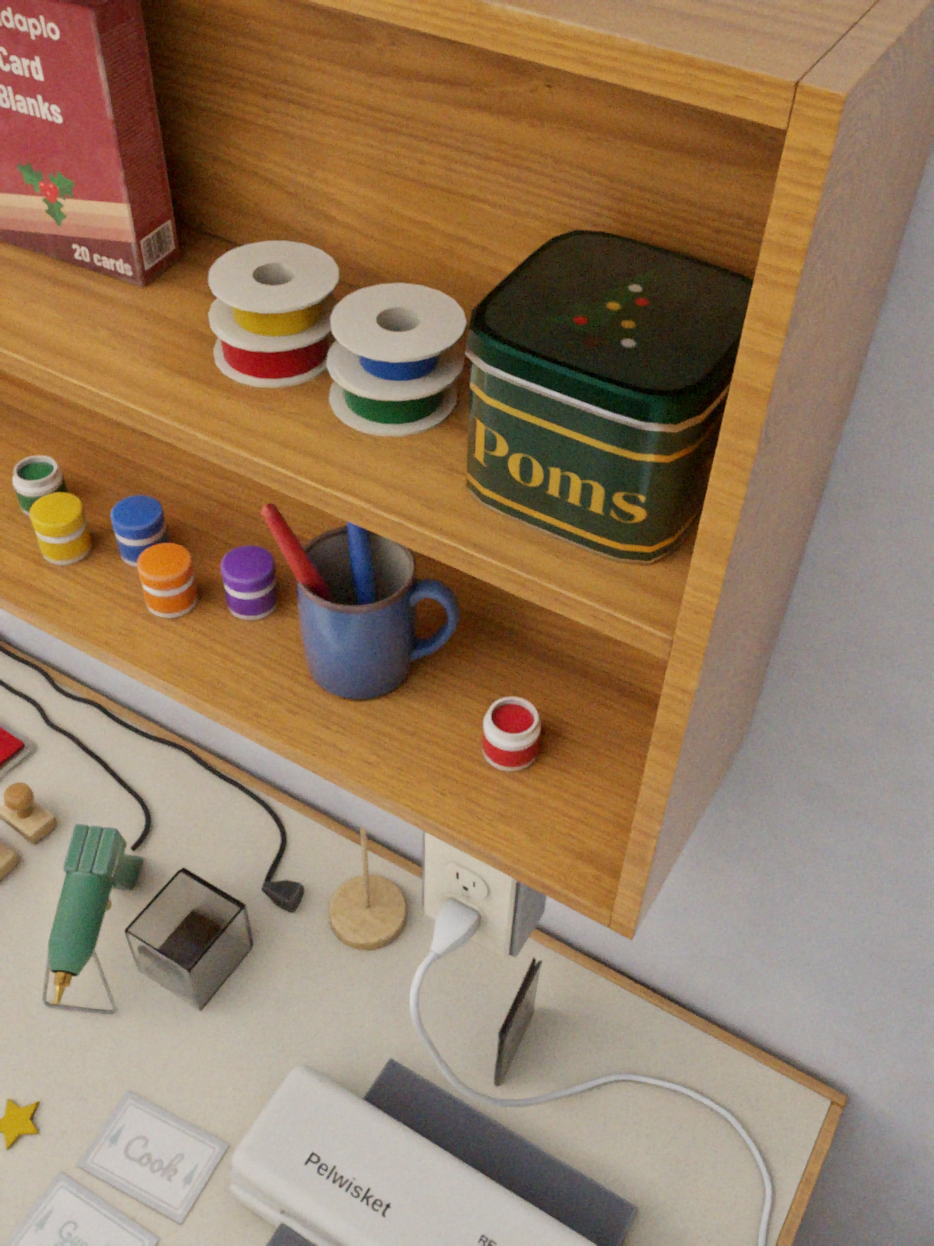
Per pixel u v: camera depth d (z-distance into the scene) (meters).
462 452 0.662
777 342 0.442
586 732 0.843
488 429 0.595
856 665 0.792
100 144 0.702
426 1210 0.943
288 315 0.675
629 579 0.599
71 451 1.033
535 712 0.807
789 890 0.977
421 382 0.657
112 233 0.744
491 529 0.620
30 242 0.783
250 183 0.764
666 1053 1.120
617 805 0.802
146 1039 1.114
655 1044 1.125
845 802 0.879
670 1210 1.026
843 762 0.854
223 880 1.229
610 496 0.580
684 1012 1.147
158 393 0.690
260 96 0.718
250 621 0.905
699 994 1.147
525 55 0.423
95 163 0.713
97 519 0.976
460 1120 1.039
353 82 0.678
